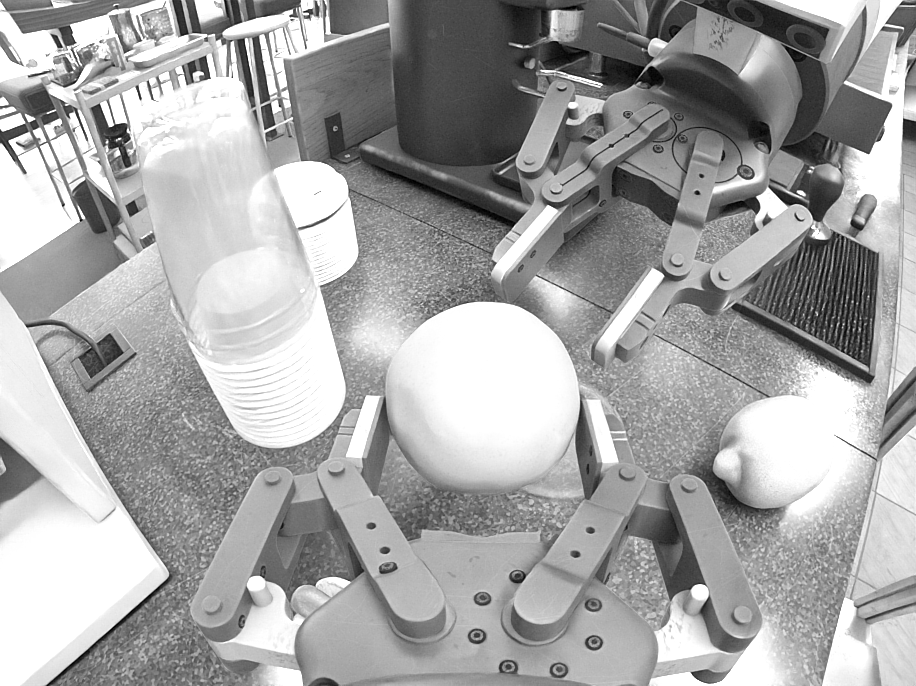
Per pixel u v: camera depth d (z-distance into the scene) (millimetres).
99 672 247
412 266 505
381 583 110
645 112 207
